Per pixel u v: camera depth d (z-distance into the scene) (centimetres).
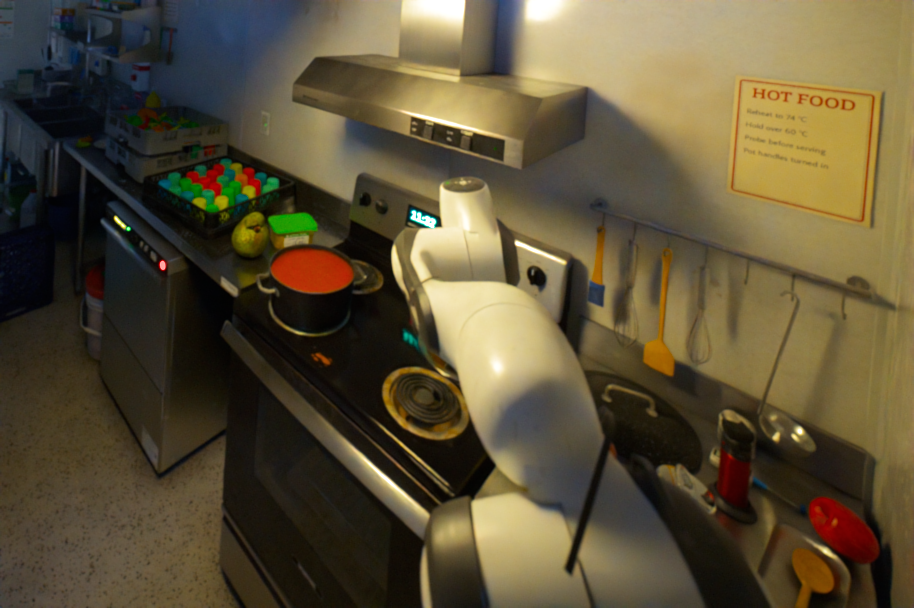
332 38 205.5
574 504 32.9
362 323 137.0
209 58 278.1
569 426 35.0
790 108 103.2
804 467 99.2
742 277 108.3
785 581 78.9
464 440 101.5
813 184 100.3
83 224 278.3
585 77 133.1
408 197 166.1
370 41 190.1
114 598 140.9
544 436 34.9
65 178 288.7
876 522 91.9
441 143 116.5
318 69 157.3
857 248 96.0
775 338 104.2
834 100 98.5
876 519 92.0
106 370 213.2
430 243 69.7
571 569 29.8
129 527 159.9
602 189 129.3
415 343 130.1
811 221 100.8
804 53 102.3
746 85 108.4
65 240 338.6
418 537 96.3
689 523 30.6
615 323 119.7
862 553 80.3
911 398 77.4
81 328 252.2
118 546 154.2
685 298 115.7
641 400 111.2
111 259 211.9
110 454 184.6
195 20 291.2
